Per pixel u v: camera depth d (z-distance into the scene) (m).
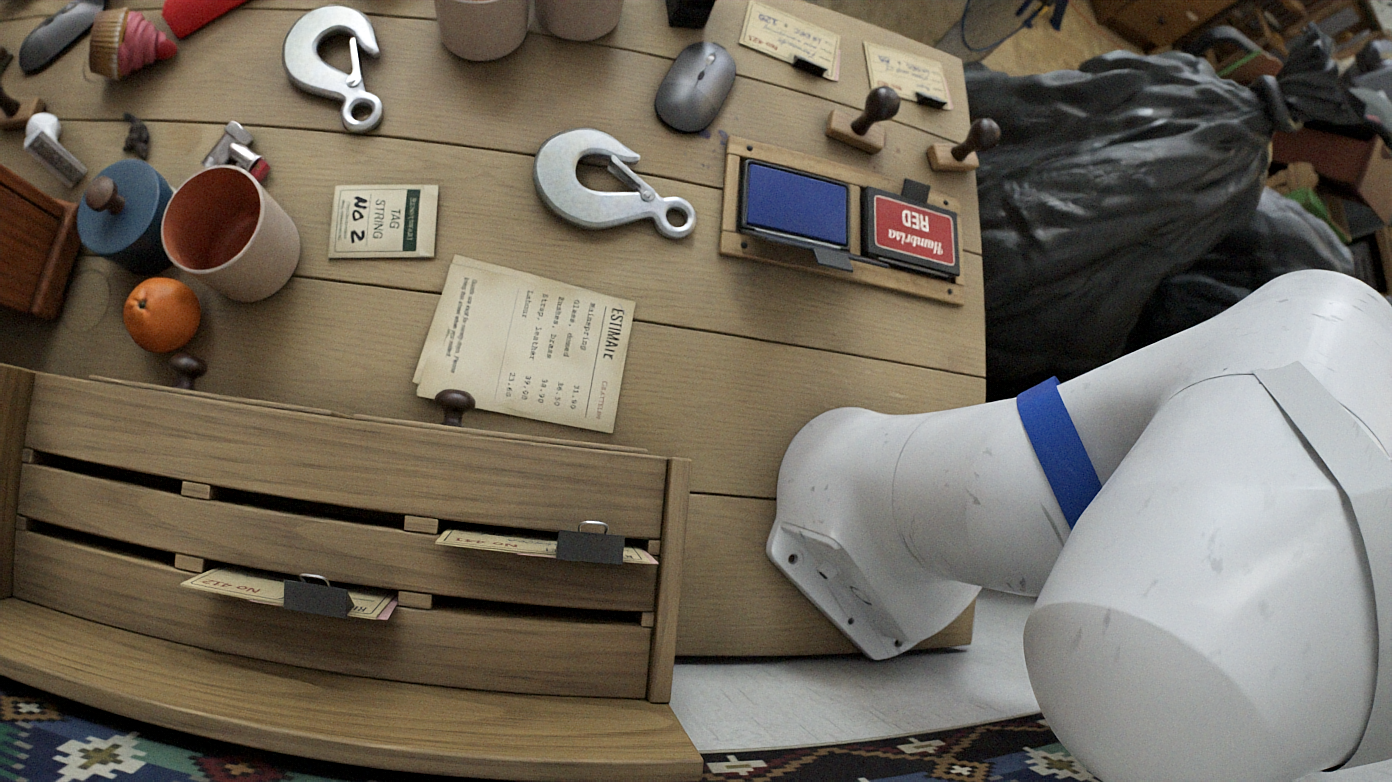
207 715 0.185
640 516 0.313
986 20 0.920
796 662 0.464
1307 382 0.134
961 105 0.586
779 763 0.272
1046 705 0.152
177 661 0.223
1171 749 0.109
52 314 0.334
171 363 0.321
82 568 0.233
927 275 0.537
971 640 0.498
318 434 0.279
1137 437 0.223
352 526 0.277
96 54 0.329
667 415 0.459
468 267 0.436
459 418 0.372
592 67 0.485
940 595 0.386
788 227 0.492
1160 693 0.113
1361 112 0.398
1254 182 0.533
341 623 0.268
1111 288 0.696
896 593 0.388
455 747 0.213
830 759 0.277
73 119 0.364
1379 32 1.193
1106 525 0.155
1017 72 1.671
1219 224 0.583
